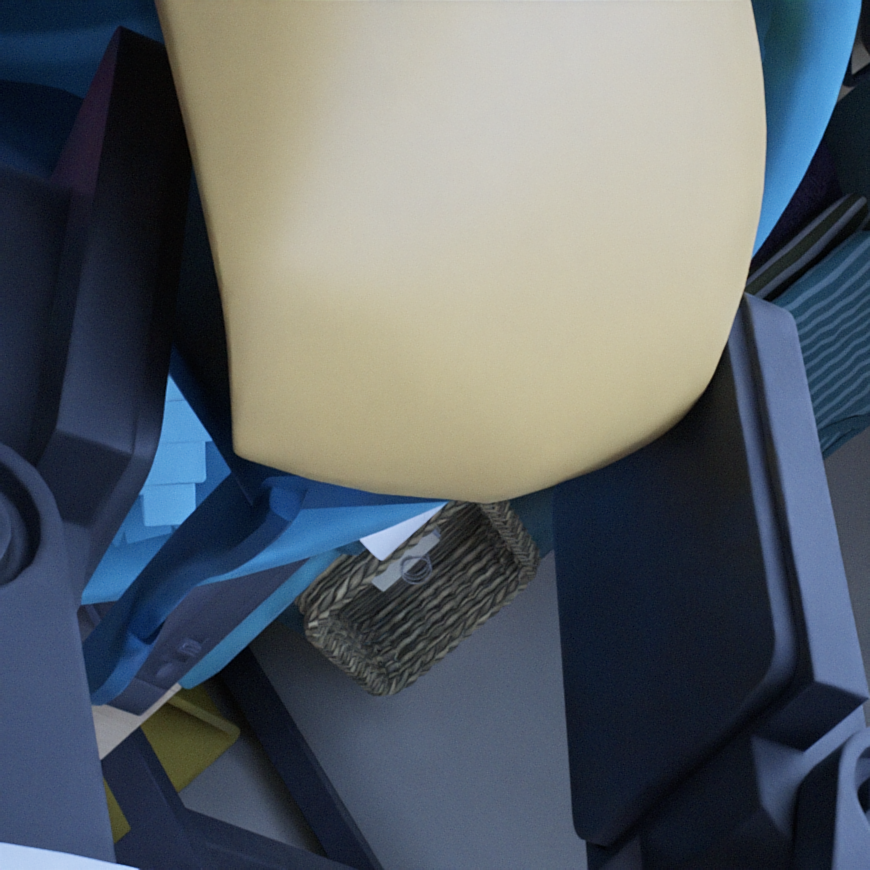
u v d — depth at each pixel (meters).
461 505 1.175
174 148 0.125
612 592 0.152
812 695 0.126
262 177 0.100
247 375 0.103
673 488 0.147
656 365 0.131
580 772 0.148
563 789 1.484
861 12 0.832
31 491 0.103
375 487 0.116
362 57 0.102
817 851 0.121
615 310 0.122
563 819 1.476
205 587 0.747
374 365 0.107
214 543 0.131
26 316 0.118
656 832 0.138
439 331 0.109
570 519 0.164
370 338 0.105
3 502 0.104
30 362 0.116
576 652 0.155
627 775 0.141
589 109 0.115
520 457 0.122
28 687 0.096
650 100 0.121
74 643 0.099
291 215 0.100
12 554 0.103
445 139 0.105
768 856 0.128
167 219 0.121
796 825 0.126
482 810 1.503
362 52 0.102
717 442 0.143
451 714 1.541
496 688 1.534
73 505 0.109
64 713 0.096
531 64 0.110
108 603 0.769
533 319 0.115
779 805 0.127
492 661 1.544
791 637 0.128
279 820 1.564
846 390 1.274
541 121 0.111
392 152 0.103
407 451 0.114
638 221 0.122
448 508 1.170
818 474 0.139
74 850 0.091
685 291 0.130
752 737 0.130
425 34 0.104
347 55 0.102
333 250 0.101
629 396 0.130
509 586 1.331
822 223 1.124
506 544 1.330
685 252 0.128
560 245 0.115
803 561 0.132
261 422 0.105
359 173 0.102
